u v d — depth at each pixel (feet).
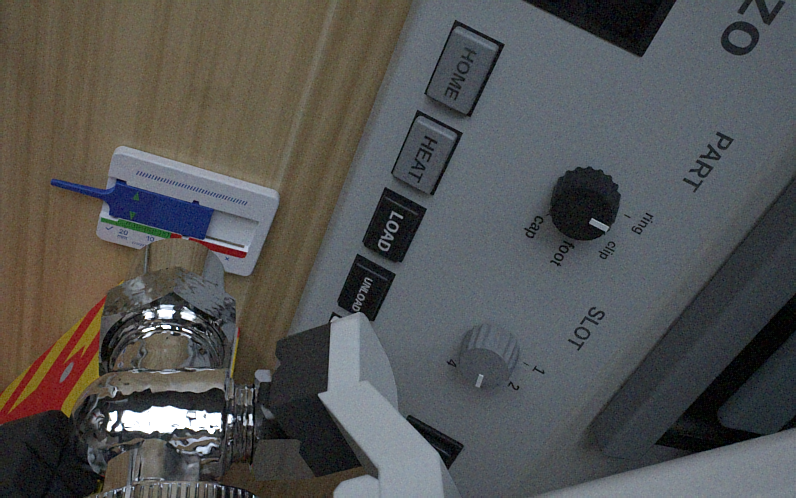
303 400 0.347
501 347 0.810
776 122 0.630
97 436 0.386
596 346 0.804
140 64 0.802
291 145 0.877
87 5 0.758
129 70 0.805
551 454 0.905
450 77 0.698
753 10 0.595
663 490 0.218
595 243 0.745
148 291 0.464
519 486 0.949
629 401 0.799
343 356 0.358
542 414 0.877
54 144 0.859
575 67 0.667
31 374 1.043
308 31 0.788
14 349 1.069
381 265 0.853
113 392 0.396
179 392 0.403
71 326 1.046
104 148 0.866
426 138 0.736
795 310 0.759
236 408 0.416
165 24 0.775
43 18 0.764
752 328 0.705
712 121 0.648
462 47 0.680
